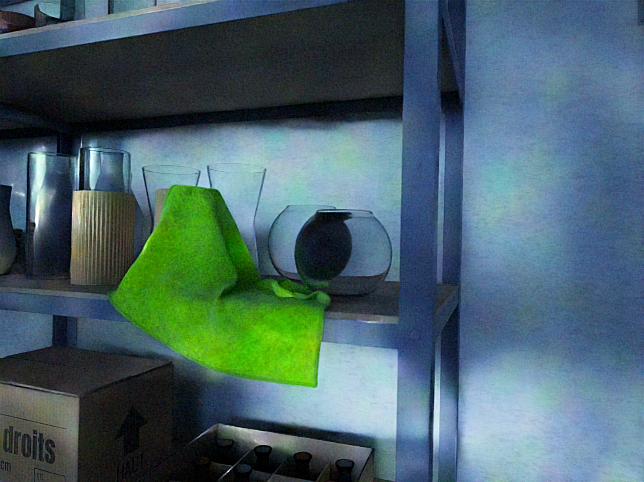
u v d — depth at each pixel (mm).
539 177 867
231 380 1083
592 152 838
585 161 842
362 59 761
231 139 1091
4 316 1337
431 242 487
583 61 845
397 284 877
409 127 496
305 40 693
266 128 1060
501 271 887
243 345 555
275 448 899
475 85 907
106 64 808
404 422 494
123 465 849
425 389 487
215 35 683
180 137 1139
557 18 860
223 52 744
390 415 956
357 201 985
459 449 910
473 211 906
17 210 1324
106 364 940
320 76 844
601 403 829
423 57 492
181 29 604
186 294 604
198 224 671
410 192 495
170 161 1148
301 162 1030
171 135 1148
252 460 907
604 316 829
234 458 925
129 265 789
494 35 897
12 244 905
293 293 645
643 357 808
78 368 908
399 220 955
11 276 869
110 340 1205
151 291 617
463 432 907
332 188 1005
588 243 838
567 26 854
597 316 832
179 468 817
